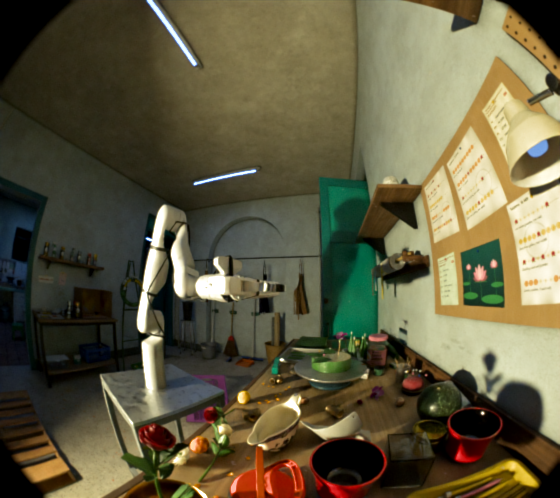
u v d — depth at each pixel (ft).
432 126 1.524
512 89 0.339
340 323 4.996
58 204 4.545
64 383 3.212
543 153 0.254
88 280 6.322
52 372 2.833
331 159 8.323
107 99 3.470
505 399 0.572
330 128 6.395
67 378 3.585
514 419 0.395
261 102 5.239
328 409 1.464
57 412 1.844
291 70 4.012
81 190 5.658
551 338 0.352
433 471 0.505
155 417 1.349
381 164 3.875
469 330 1.228
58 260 4.478
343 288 5.159
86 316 5.269
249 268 12.311
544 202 0.420
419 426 0.844
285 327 10.685
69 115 3.131
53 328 4.126
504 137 0.601
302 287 10.511
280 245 12.119
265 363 10.320
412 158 2.269
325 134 6.746
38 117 2.112
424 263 2.212
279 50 3.335
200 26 2.273
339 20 2.290
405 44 1.241
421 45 0.983
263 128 6.490
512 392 0.534
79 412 2.451
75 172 5.121
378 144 3.805
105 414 3.013
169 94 4.279
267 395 1.859
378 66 2.368
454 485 0.304
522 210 0.614
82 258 6.030
